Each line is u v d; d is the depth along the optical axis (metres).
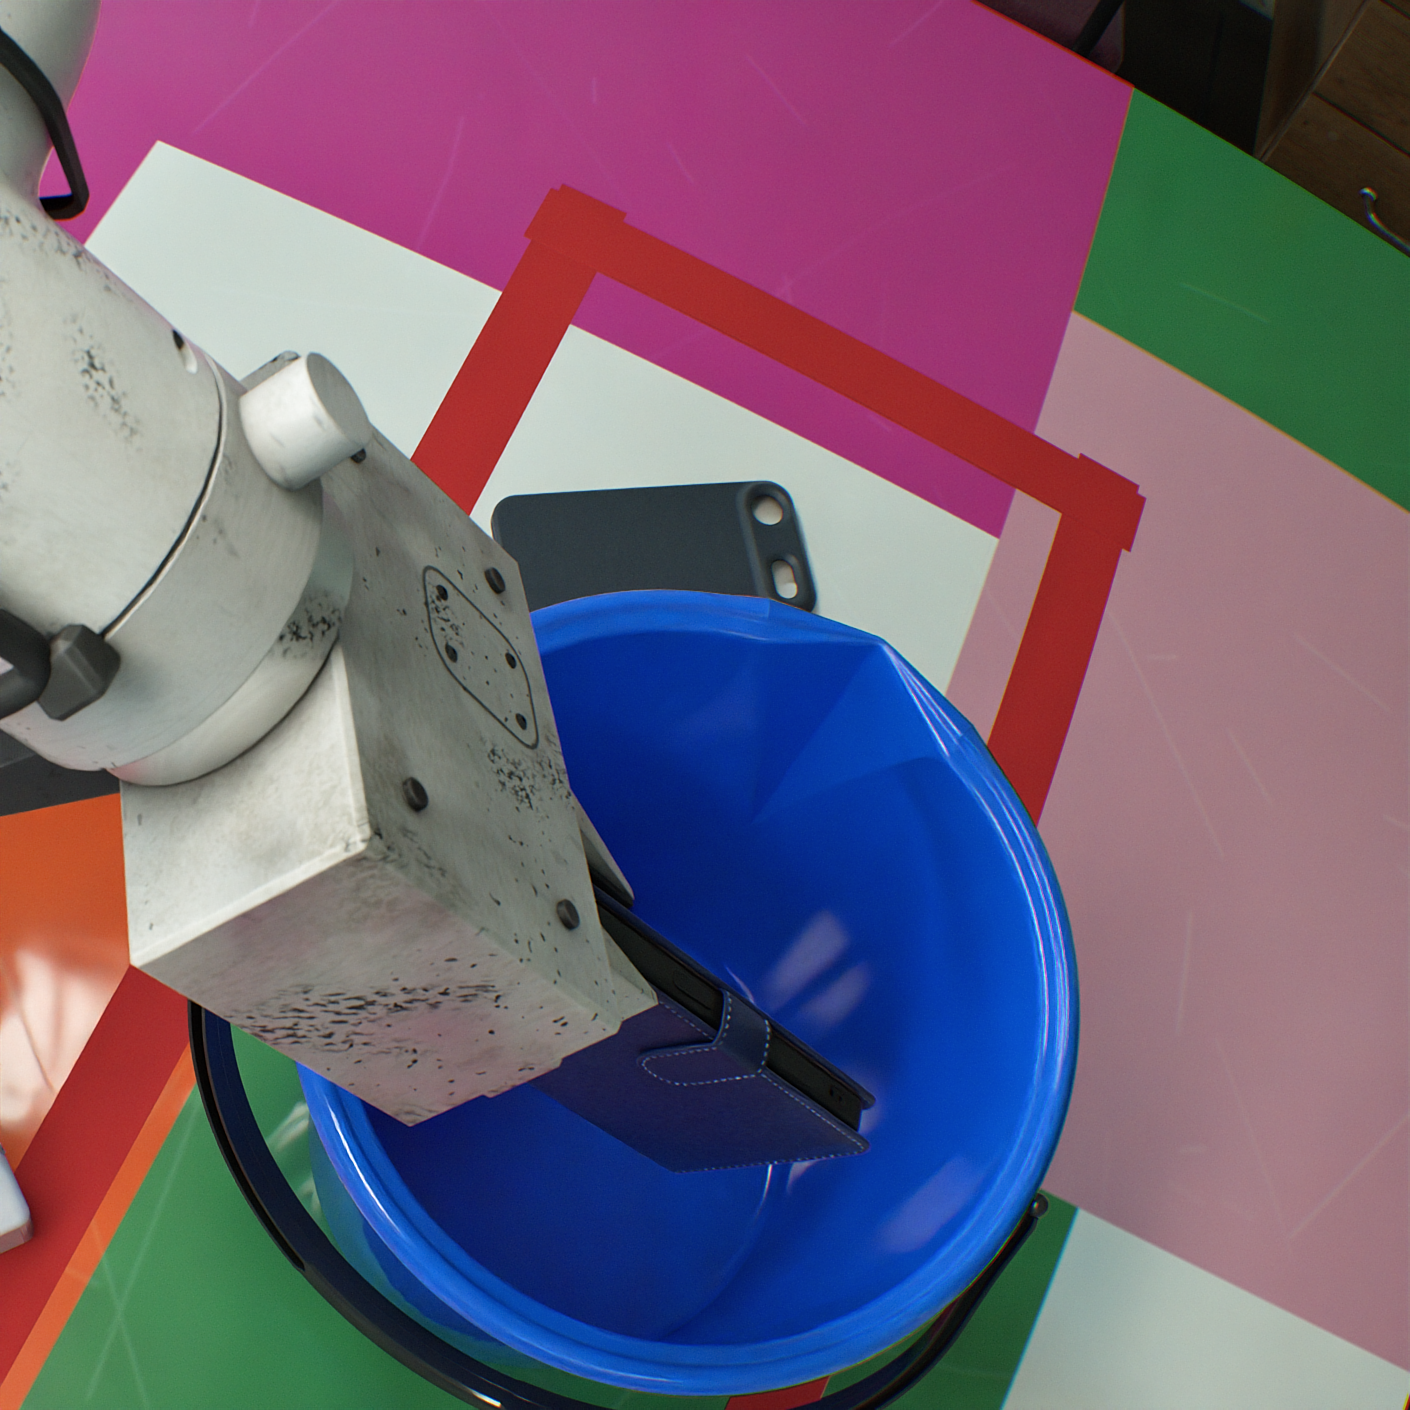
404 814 0.348
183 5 1.114
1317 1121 0.897
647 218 1.072
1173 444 1.040
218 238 1.052
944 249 1.078
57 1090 0.882
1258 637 0.997
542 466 1.009
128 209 1.057
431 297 1.044
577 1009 0.378
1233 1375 0.849
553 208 1.070
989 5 1.665
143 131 1.077
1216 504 1.027
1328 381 1.066
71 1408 0.831
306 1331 0.848
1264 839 0.953
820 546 1.001
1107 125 1.127
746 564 0.985
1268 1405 0.843
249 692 0.351
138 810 0.372
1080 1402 0.844
